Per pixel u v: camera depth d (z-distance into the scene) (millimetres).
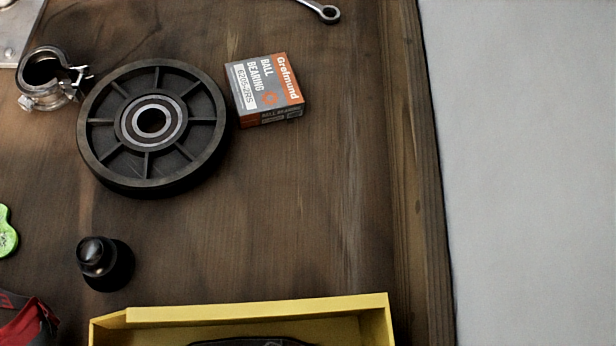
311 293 345
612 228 153
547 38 200
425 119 339
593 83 167
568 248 179
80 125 356
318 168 390
